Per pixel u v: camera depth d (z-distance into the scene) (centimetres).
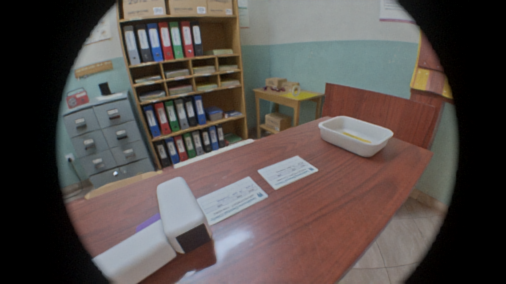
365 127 39.8
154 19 138.9
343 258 16.9
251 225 21.3
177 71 164.7
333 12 155.1
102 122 133.4
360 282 91.1
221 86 195.3
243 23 213.2
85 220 21.5
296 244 18.8
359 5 133.1
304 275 15.8
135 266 13.9
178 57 161.6
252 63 242.8
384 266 96.9
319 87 199.7
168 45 152.5
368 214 21.5
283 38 219.9
